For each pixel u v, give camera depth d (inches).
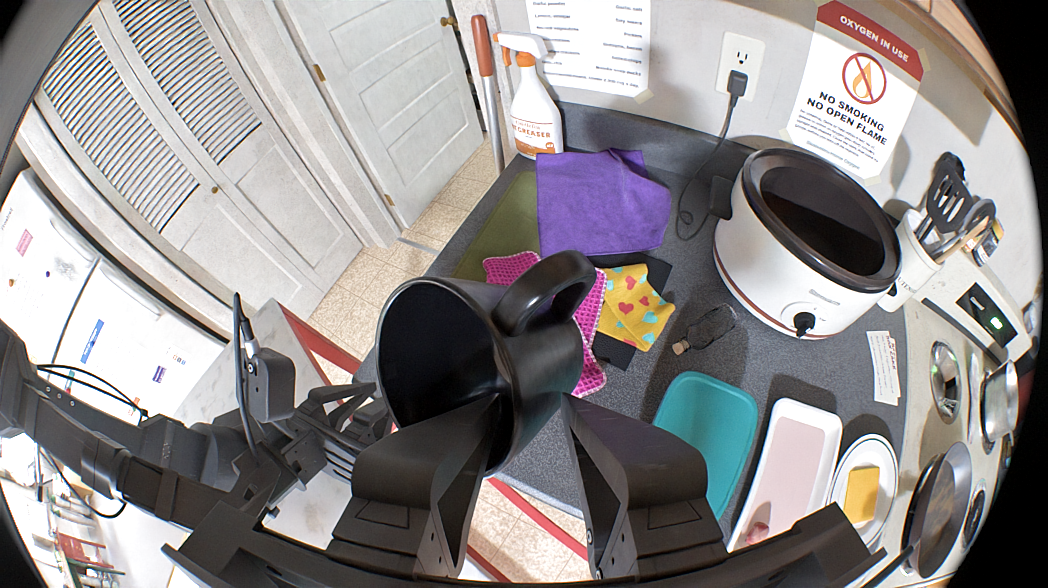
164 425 10.55
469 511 3.51
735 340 15.35
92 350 23.15
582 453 4.10
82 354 21.32
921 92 4.98
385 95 55.48
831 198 13.12
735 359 14.81
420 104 64.11
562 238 21.17
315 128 47.38
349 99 49.08
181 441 11.30
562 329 5.74
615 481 2.53
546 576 34.70
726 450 10.76
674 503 2.14
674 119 19.99
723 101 16.59
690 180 21.04
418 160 70.52
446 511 3.41
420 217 77.91
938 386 8.06
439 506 3.48
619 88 20.37
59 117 11.44
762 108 15.10
